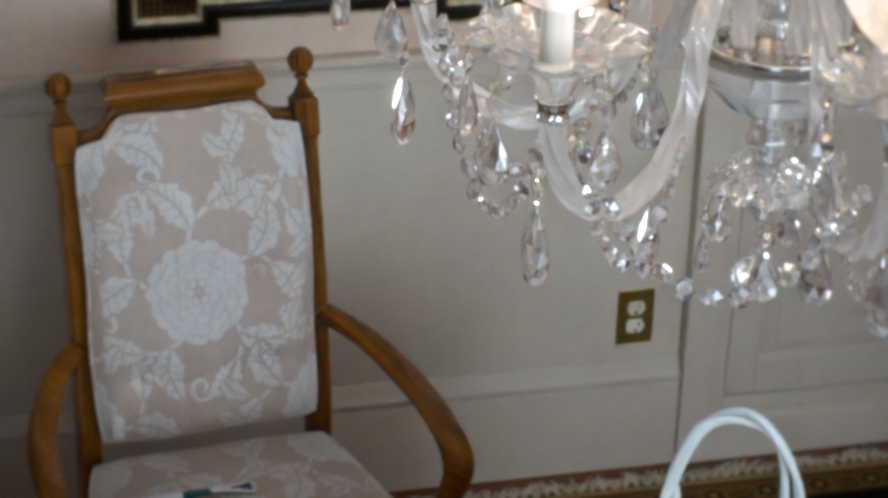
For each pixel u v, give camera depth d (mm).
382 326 4182
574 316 4262
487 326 4231
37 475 3206
